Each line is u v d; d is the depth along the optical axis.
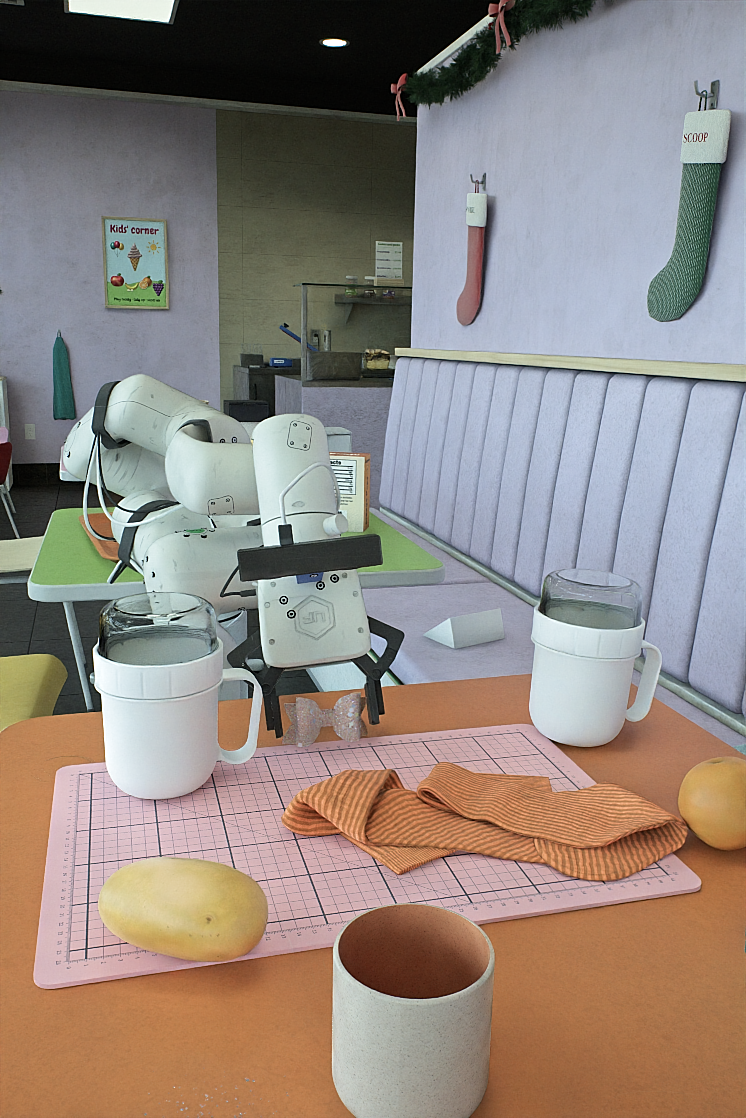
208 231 7.097
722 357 1.939
